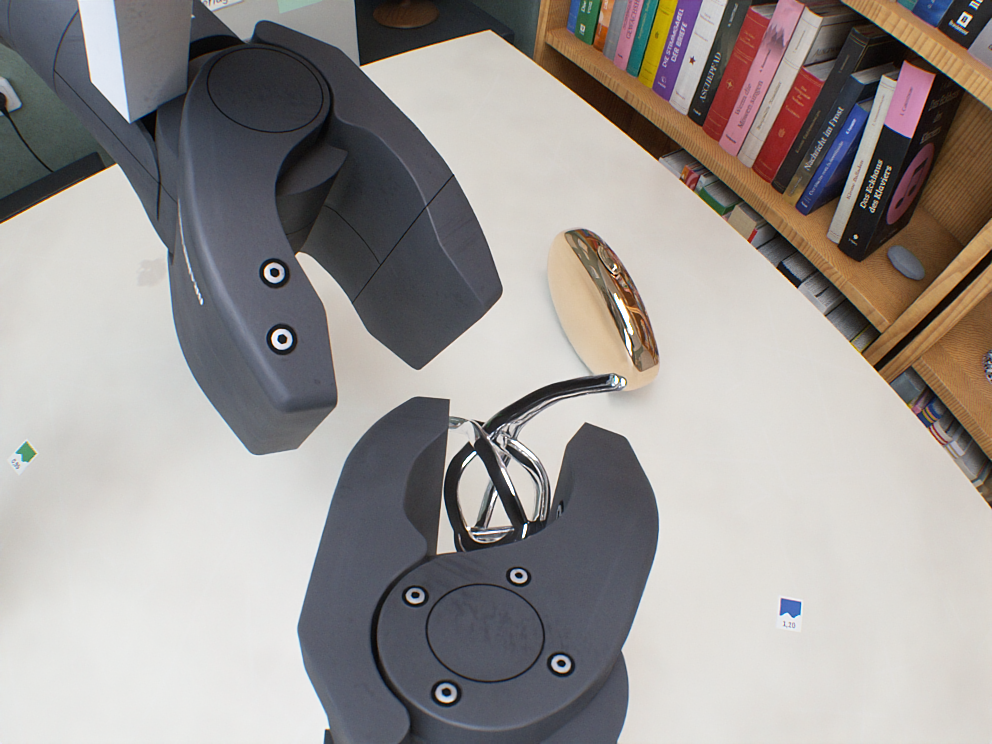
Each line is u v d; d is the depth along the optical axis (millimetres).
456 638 107
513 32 1368
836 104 600
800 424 565
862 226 655
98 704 373
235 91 154
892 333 651
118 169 658
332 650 100
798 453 548
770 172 741
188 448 490
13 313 538
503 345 576
